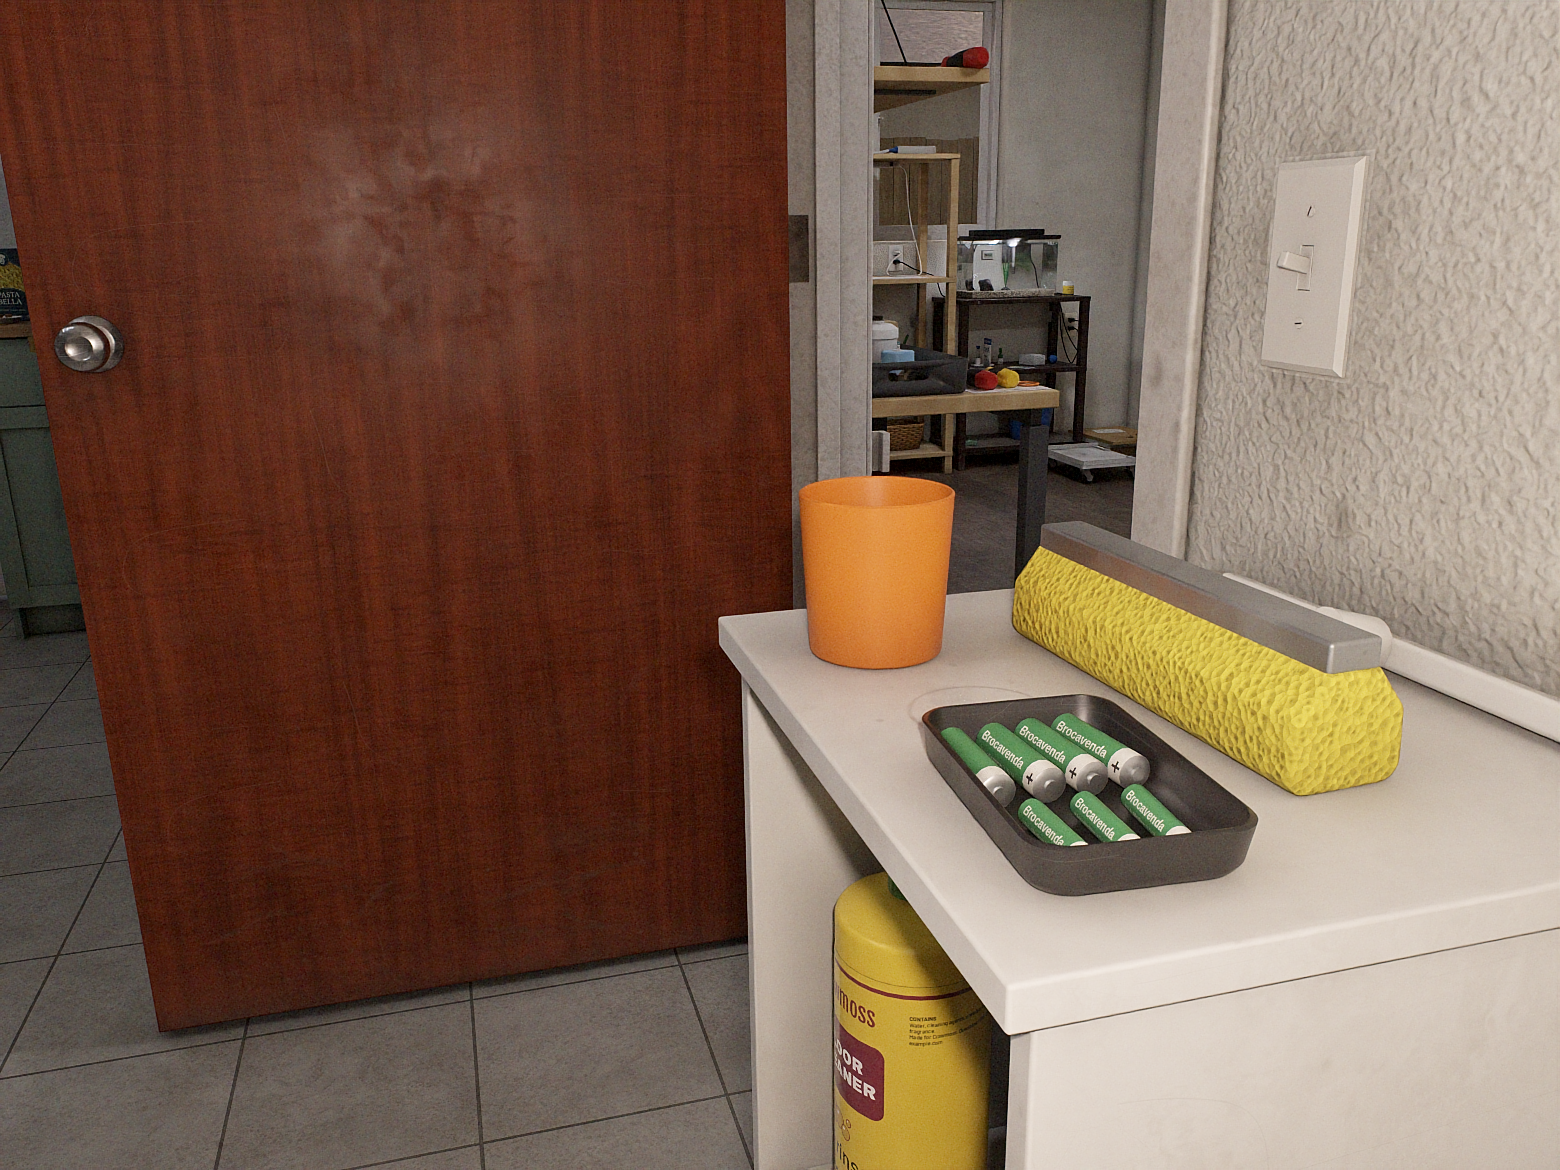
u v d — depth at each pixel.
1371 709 0.480
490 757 1.719
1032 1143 0.393
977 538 4.385
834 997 0.729
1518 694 0.538
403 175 1.494
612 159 1.553
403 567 1.618
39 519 3.360
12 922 2.009
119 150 1.409
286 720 1.631
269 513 1.556
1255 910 0.404
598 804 1.782
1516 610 0.582
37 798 2.455
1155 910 0.405
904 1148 0.704
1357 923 0.397
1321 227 0.677
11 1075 1.640
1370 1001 0.416
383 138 1.478
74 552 1.508
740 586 1.751
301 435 1.542
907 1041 0.685
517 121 1.512
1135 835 0.425
